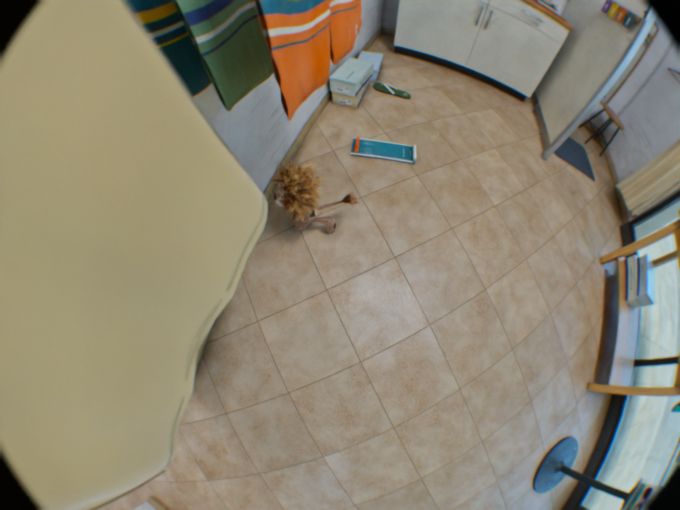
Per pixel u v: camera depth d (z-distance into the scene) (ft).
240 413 2.694
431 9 3.314
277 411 2.719
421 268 3.270
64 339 0.204
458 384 2.771
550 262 3.242
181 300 0.550
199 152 0.456
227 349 2.969
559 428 2.317
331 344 2.993
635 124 2.455
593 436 2.050
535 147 4.039
